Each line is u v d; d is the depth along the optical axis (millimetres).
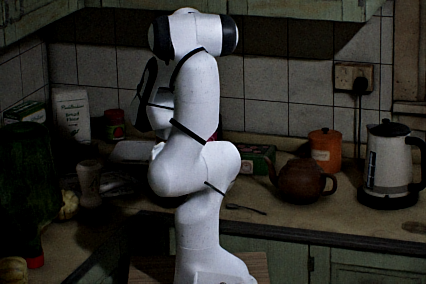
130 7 3671
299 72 3890
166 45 2893
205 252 3028
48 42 4177
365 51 3789
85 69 4160
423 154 3433
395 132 3454
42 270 3164
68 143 4053
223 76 3988
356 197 3587
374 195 3505
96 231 3399
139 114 3234
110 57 4111
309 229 3372
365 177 3529
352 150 3897
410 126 3808
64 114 4016
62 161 3924
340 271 3397
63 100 4006
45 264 3199
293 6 3489
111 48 4099
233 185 3707
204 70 2858
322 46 3834
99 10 4068
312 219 3439
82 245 3310
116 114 4060
